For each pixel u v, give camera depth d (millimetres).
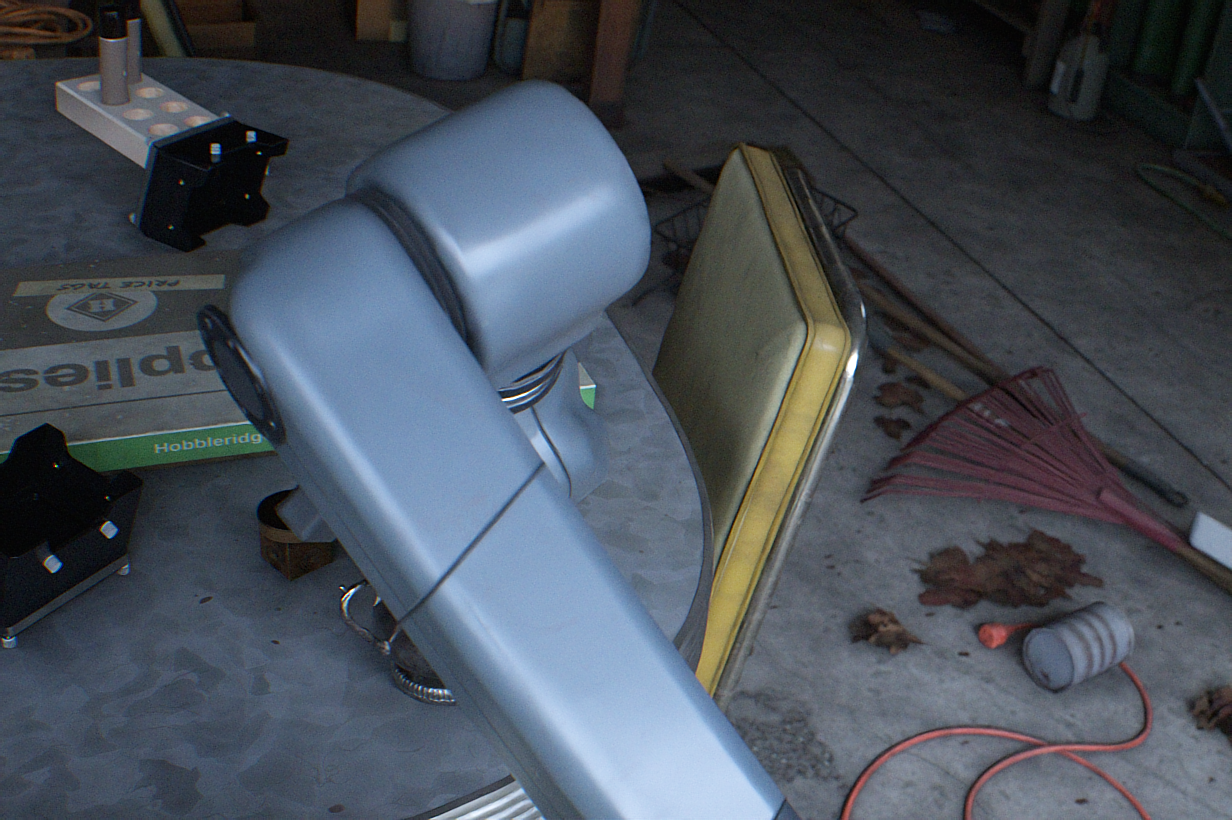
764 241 1143
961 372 2960
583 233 443
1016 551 2447
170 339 929
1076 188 4105
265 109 1371
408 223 415
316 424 393
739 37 4608
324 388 393
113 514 722
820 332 1027
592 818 423
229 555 810
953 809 1904
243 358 390
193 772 670
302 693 737
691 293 1291
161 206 1077
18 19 2152
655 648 438
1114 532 2587
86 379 865
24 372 852
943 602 2281
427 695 754
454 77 3701
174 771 667
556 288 445
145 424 843
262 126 1334
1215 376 3254
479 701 428
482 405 419
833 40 4825
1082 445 2827
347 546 434
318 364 393
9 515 732
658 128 3730
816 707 2003
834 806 1852
